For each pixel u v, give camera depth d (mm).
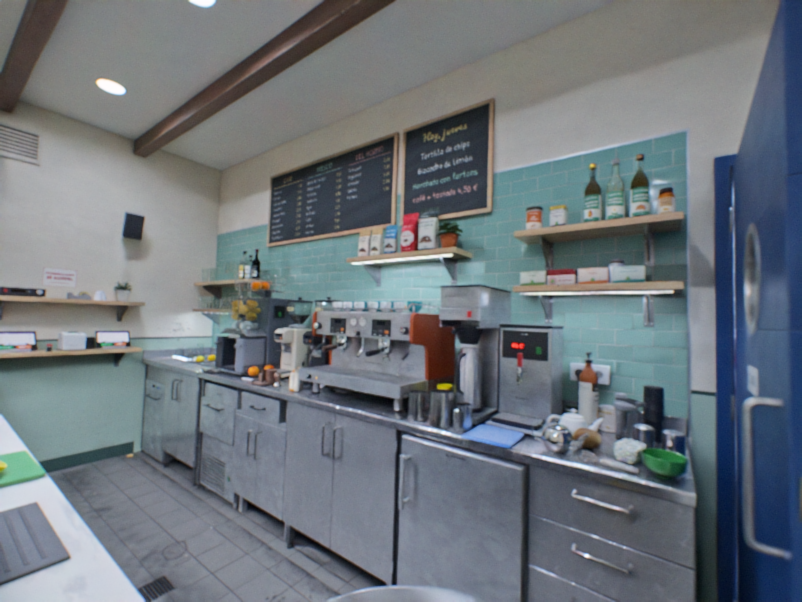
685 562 1035
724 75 1544
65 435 3066
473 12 1907
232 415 2509
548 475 1266
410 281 2465
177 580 1830
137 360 3483
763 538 920
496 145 2147
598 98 1832
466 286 1672
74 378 3113
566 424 1459
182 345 3806
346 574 1914
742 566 1281
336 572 1926
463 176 2246
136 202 3478
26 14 1911
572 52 1920
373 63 2314
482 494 1366
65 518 768
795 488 668
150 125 3180
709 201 1550
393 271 2558
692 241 1577
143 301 3523
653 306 1644
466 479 1408
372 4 1718
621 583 1122
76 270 3123
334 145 3006
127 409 3418
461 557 1402
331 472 1901
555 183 1934
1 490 875
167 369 3151
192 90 2657
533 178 2005
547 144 1970
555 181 1934
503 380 1704
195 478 2820
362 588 1819
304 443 2041
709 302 1532
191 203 3880
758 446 980
